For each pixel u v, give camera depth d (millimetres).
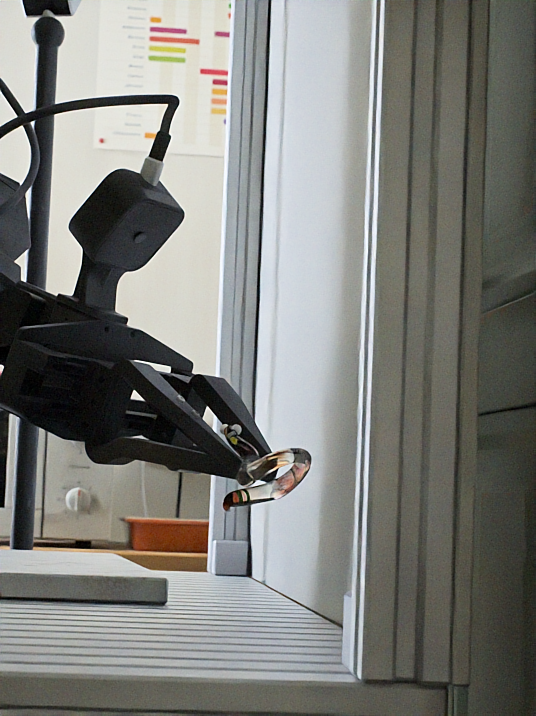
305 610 947
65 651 638
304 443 1023
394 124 580
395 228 577
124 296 3209
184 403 859
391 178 578
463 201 580
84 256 918
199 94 3254
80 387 878
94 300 921
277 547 1152
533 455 1075
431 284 577
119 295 3208
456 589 569
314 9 1081
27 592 934
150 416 935
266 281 1331
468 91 584
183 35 3256
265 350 1311
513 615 1090
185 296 3223
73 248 3204
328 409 919
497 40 1204
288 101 1222
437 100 583
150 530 2751
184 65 3253
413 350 581
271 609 944
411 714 568
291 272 1145
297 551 1033
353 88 880
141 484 3128
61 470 2766
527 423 1069
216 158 3252
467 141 583
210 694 563
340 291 893
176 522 2746
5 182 1019
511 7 1170
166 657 634
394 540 568
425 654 566
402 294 575
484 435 1174
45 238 1371
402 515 576
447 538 570
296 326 1098
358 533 587
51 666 580
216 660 635
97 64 3238
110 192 901
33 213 1370
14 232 1011
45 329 869
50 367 848
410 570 575
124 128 3231
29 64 3222
